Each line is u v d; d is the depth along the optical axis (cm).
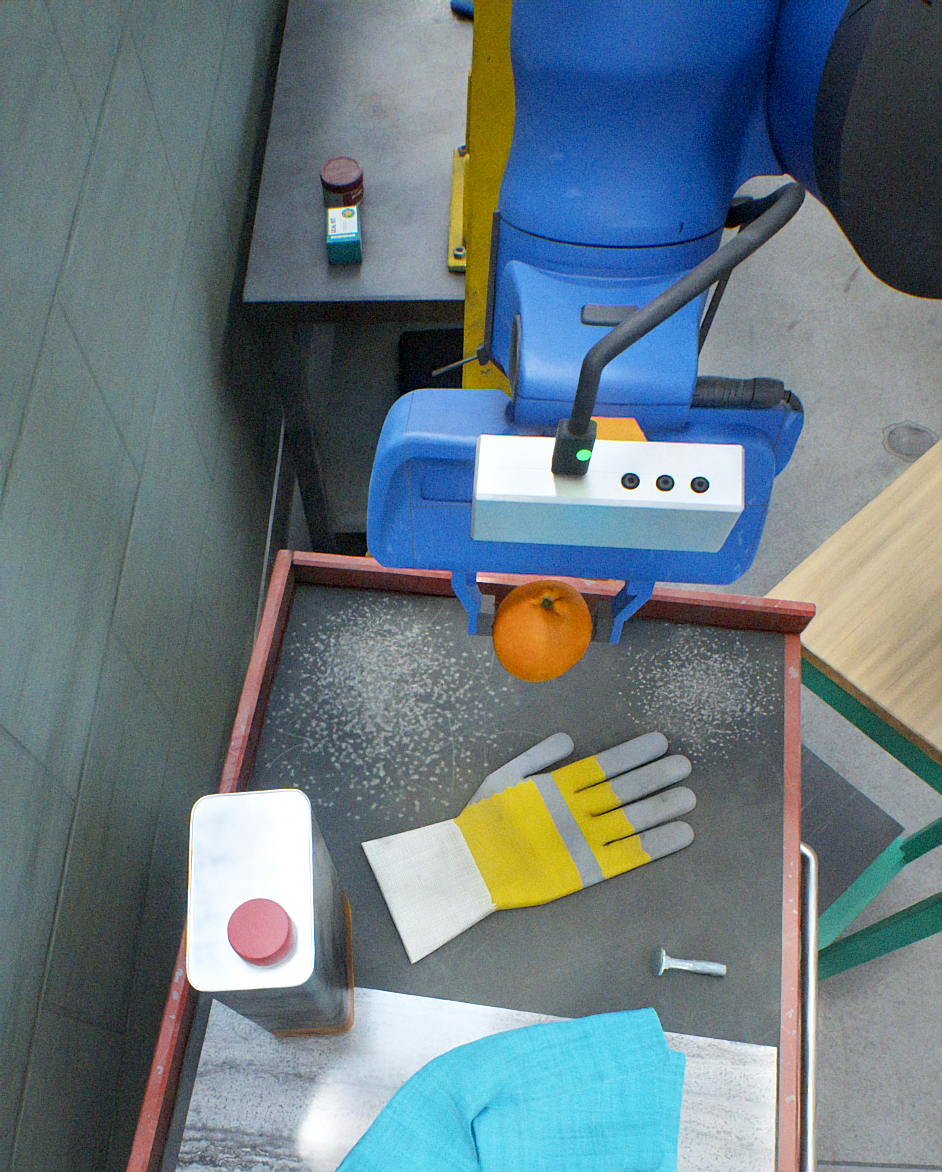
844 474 175.5
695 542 26.8
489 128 58.4
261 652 64.0
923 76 18.8
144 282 96.0
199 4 111.3
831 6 21.4
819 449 177.9
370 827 61.6
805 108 23.4
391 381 171.3
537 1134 53.0
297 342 123.8
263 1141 54.5
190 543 116.1
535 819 59.9
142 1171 52.2
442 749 63.4
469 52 128.7
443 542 39.4
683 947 57.7
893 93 19.4
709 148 25.7
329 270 114.7
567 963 57.7
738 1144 53.1
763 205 25.8
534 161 26.8
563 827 60.0
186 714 117.5
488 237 65.4
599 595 64.8
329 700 65.2
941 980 140.6
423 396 36.7
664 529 26.2
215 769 133.1
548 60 24.4
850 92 20.2
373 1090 55.3
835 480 175.1
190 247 111.3
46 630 76.2
